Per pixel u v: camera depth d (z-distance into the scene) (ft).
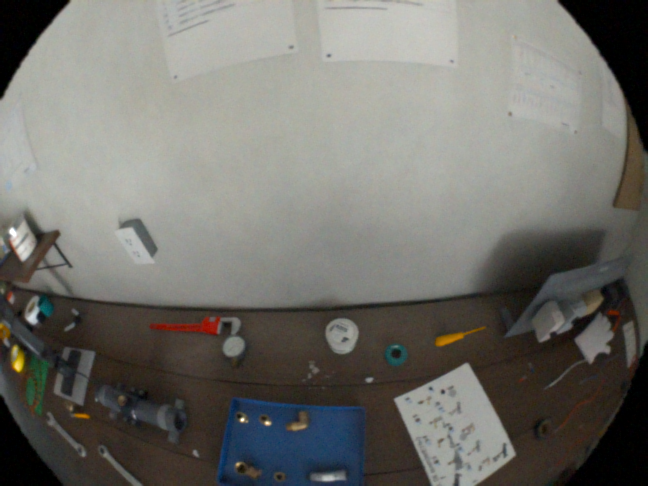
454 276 2.091
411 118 1.231
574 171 1.256
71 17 0.483
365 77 1.101
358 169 1.465
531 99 1.003
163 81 1.077
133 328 2.318
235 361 1.957
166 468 1.278
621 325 1.285
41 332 2.207
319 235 1.818
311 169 1.476
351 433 1.509
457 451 1.249
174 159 1.419
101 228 1.814
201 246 1.925
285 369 1.948
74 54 0.771
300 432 1.550
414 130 1.276
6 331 2.060
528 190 1.447
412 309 2.221
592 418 0.799
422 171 1.446
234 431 1.566
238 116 1.256
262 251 1.941
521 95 1.006
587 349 1.355
